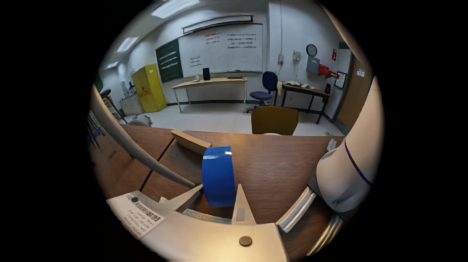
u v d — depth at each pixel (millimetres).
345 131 1194
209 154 148
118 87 2099
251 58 1764
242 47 1621
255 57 1736
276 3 643
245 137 365
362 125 66
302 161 251
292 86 1310
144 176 199
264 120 621
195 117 1988
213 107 2373
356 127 84
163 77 2158
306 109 2032
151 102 2268
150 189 170
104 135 357
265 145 325
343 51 711
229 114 2025
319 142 307
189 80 2238
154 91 2131
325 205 116
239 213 63
